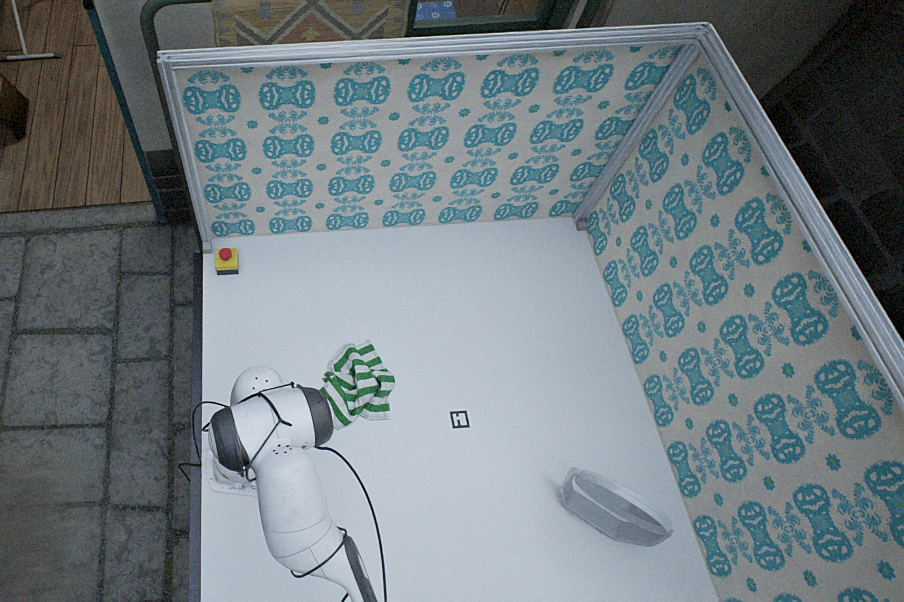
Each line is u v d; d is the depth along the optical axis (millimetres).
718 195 1421
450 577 1536
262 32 1895
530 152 1770
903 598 1044
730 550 1454
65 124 3522
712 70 1374
